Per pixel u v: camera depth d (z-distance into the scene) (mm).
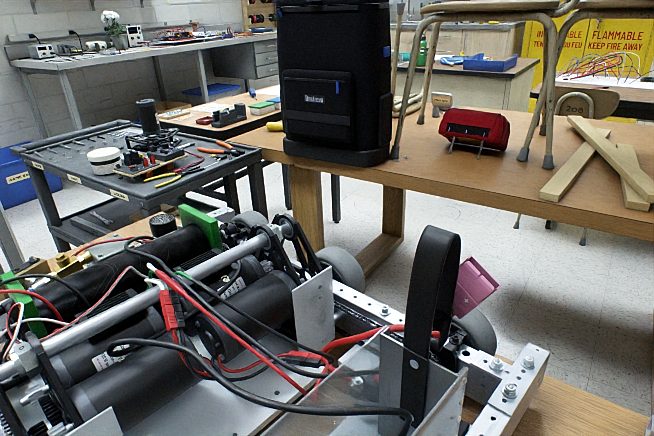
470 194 1103
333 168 1324
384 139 1235
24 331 450
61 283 486
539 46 4063
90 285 494
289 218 555
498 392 444
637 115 1905
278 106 1864
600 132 1410
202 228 592
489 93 2684
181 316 411
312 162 1362
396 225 2237
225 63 4387
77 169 1355
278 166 3433
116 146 1563
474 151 1342
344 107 1164
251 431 475
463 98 2790
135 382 397
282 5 1177
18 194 2931
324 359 482
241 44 4164
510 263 2086
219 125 1627
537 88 2172
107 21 3596
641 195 963
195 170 1283
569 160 1189
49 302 449
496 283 369
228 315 472
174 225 688
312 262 556
